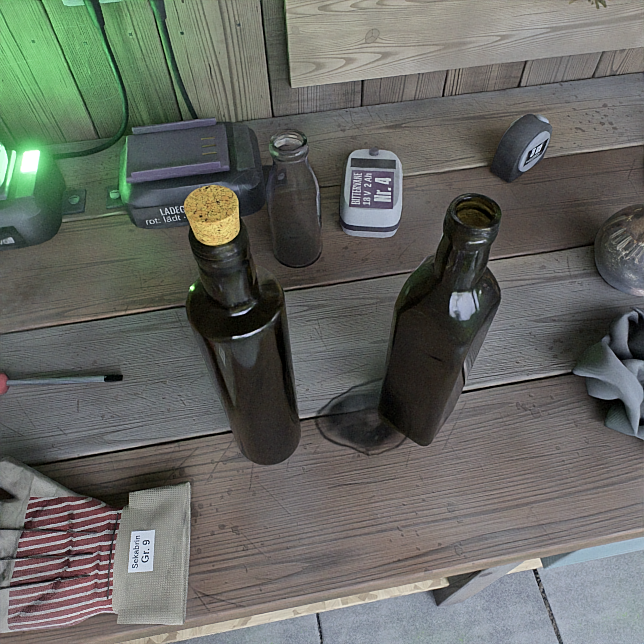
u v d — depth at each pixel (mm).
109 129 754
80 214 674
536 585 1208
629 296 595
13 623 400
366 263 625
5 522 428
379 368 550
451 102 789
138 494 460
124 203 636
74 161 728
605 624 1165
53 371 552
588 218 660
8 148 665
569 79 821
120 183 640
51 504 444
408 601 1194
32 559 418
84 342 571
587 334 569
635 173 702
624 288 577
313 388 538
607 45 760
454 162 718
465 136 747
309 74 716
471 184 695
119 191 638
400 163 670
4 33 630
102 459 501
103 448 507
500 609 1183
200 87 727
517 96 795
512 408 524
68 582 413
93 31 646
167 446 507
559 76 813
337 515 471
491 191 687
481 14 691
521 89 804
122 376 543
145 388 540
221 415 523
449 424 515
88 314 591
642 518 466
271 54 707
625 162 714
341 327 577
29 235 633
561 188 689
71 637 422
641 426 482
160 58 686
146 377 547
